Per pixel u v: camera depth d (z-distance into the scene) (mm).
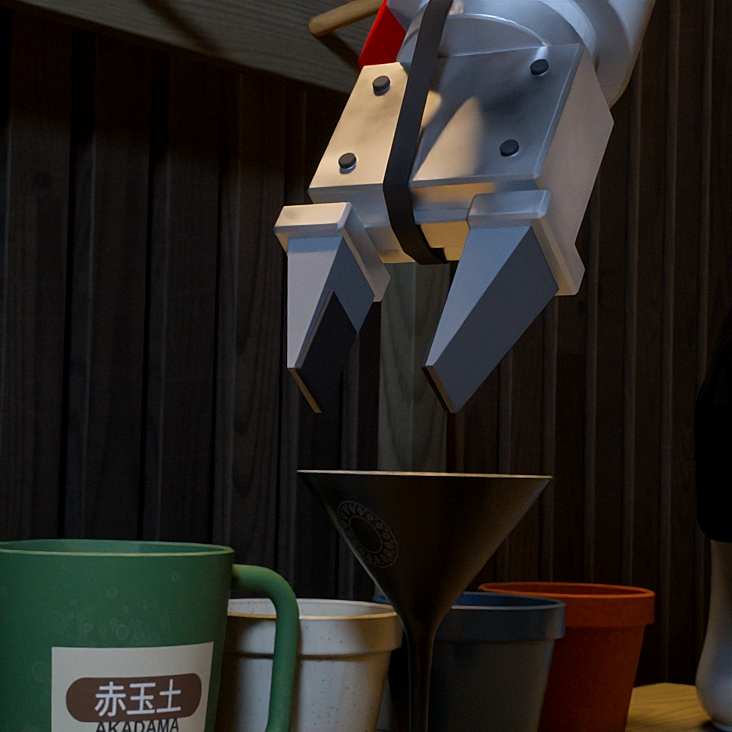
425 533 762
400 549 769
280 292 1159
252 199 1139
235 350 1125
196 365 1097
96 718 758
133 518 1052
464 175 547
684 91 1581
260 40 1046
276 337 1155
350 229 559
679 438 1568
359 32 1118
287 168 1187
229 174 1134
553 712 1074
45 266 1002
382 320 1161
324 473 766
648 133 1532
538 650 976
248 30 1038
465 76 580
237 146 1131
